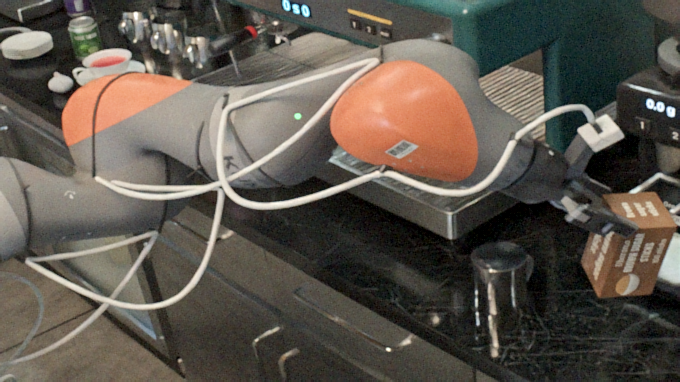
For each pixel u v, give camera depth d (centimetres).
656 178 143.1
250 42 245.8
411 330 143.9
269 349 189.6
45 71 243.2
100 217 121.2
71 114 125.4
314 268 158.4
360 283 151.6
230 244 183.1
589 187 118.0
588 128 110.7
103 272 269.7
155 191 124.5
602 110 164.5
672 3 127.3
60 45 258.1
